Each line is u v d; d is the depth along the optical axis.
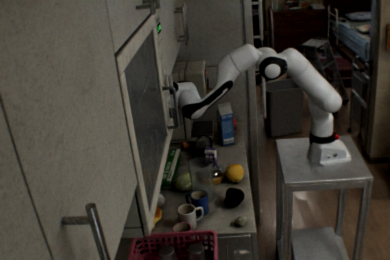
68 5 0.510
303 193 3.219
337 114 4.500
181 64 2.293
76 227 0.491
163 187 1.903
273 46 6.821
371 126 3.404
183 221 1.596
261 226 2.908
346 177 1.871
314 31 6.619
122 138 0.748
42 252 0.393
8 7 0.355
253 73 2.423
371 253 2.522
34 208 0.390
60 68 0.477
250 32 2.317
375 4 3.033
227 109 2.179
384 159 3.481
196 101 1.810
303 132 4.182
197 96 1.836
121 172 0.724
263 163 3.703
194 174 2.009
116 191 0.682
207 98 1.797
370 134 3.443
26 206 0.370
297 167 1.998
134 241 1.446
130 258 1.362
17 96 0.369
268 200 3.185
